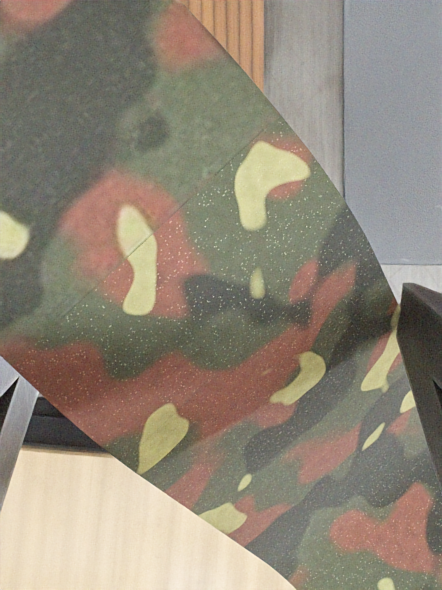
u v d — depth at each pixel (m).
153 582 0.504
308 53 0.376
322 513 0.173
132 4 0.113
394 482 0.179
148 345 0.117
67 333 0.113
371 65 0.374
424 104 0.375
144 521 0.506
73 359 0.114
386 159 0.372
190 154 0.113
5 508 0.500
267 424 0.141
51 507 0.502
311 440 0.153
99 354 0.115
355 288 0.134
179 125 0.113
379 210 0.371
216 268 0.118
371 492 0.177
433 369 0.130
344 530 0.178
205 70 0.113
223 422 0.133
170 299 0.116
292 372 0.137
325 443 0.157
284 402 0.140
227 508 0.149
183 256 0.115
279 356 0.132
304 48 0.376
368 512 0.179
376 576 0.180
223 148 0.114
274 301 0.124
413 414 0.172
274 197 0.117
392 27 0.376
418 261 0.371
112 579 0.503
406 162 0.373
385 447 0.173
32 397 0.138
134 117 0.112
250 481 0.148
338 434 0.158
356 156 0.371
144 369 0.118
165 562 0.505
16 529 0.500
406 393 0.165
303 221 0.121
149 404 0.121
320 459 0.159
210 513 0.147
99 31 0.113
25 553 0.500
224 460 0.140
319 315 0.132
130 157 0.112
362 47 0.374
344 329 0.139
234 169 0.115
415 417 0.173
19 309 0.111
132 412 0.120
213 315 0.120
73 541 0.502
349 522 0.178
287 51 0.376
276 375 0.134
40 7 0.114
